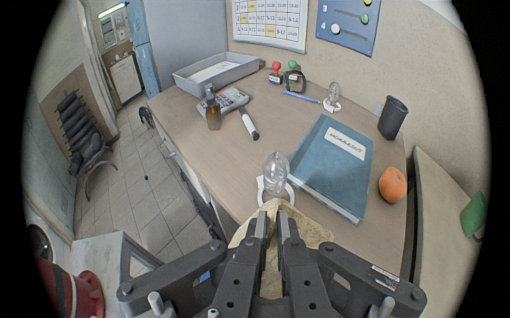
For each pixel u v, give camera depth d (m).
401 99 0.341
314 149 0.297
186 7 0.511
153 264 0.449
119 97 2.265
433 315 0.073
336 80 0.499
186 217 1.023
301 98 0.477
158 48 0.514
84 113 1.006
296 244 0.072
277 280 0.140
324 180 0.249
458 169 0.213
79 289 0.144
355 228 0.208
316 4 0.395
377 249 0.180
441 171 0.260
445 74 0.177
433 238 0.157
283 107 0.437
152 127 1.753
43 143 0.533
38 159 0.424
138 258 0.383
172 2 0.451
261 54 0.683
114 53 1.968
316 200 0.247
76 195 1.046
